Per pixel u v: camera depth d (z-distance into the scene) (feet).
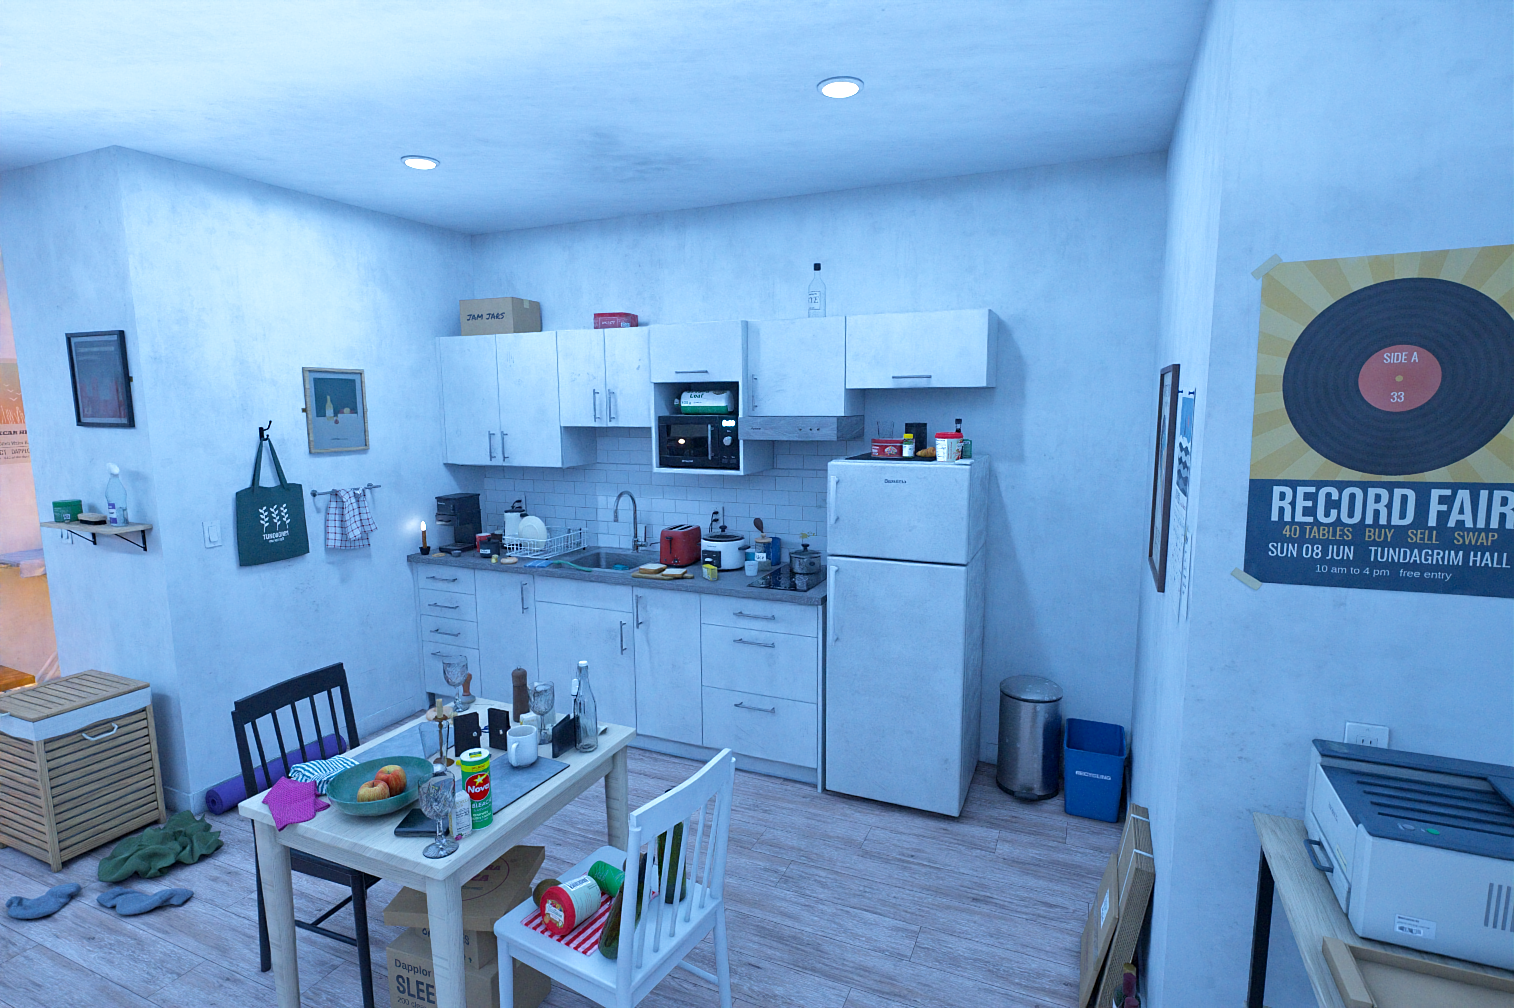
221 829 10.578
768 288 12.797
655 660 12.315
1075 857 9.771
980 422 11.696
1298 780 5.309
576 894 6.257
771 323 11.704
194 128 9.133
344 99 8.293
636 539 14.101
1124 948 6.984
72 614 11.573
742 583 11.777
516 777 6.904
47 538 11.579
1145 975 7.222
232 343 11.116
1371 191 4.735
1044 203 10.947
